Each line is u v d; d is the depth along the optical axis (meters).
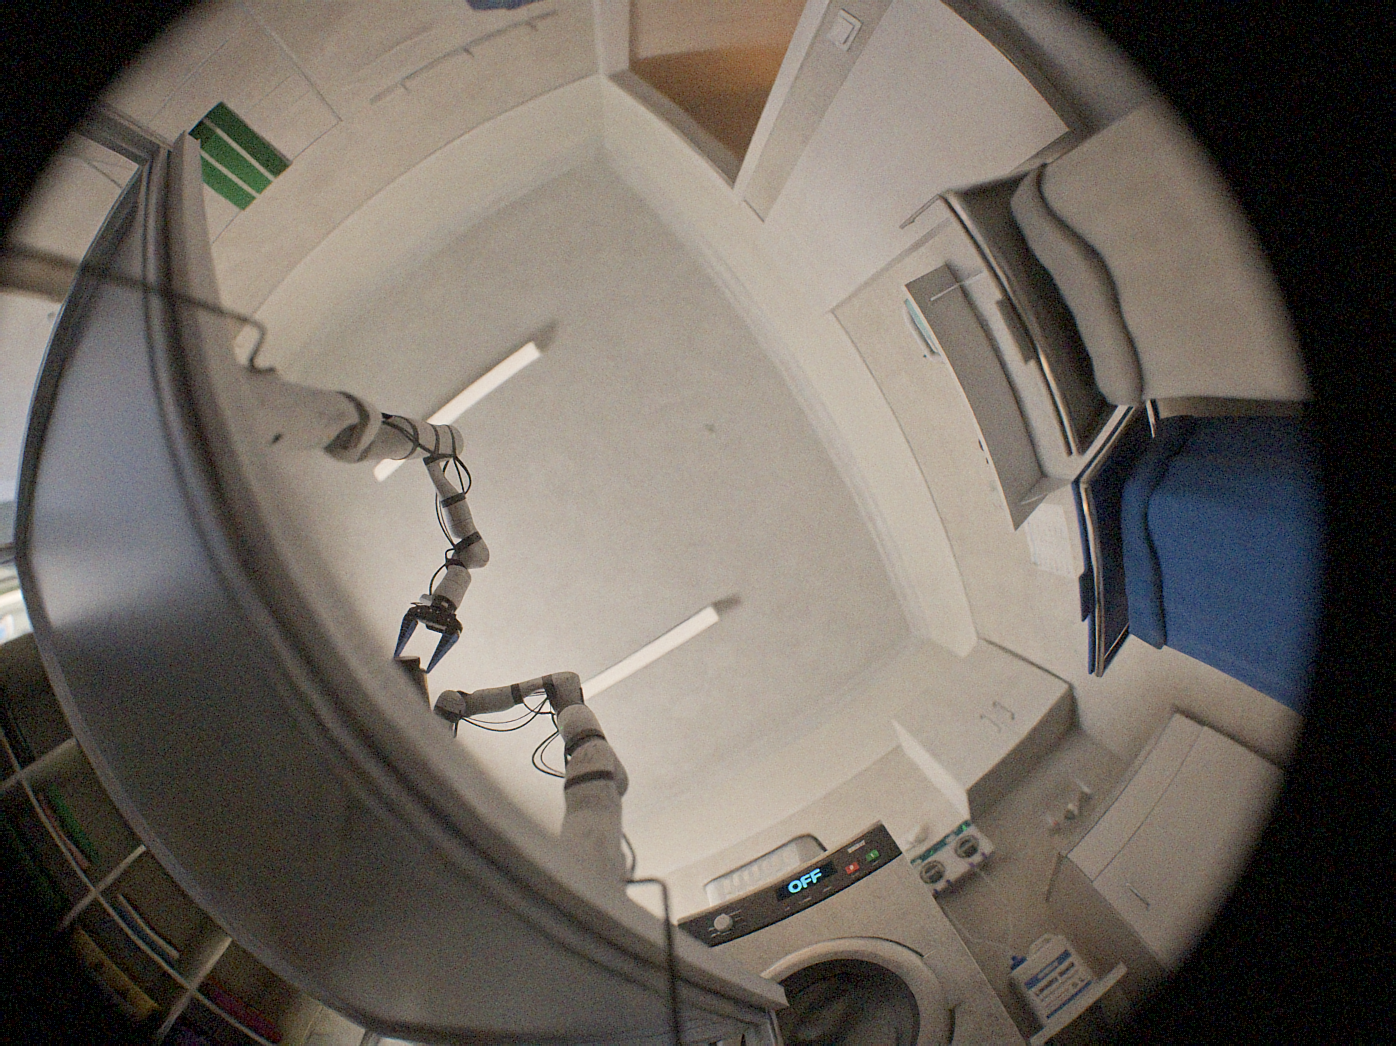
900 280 0.982
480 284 1.968
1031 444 0.851
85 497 0.252
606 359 2.052
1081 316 0.275
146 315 0.182
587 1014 0.397
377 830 0.315
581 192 1.878
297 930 0.385
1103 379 0.289
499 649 2.292
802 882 0.829
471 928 0.343
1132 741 0.637
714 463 2.140
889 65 0.336
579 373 2.062
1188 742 0.311
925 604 2.111
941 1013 0.263
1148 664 0.564
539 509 2.171
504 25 0.707
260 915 0.390
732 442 2.124
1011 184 0.295
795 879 0.852
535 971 0.363
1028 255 0.330
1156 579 0.287
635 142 1.578
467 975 0.374
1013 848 0.833
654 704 2.351
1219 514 0.148
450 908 0.336
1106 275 0.196
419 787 0.281
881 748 1.811
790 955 0.612
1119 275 0.179
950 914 0.759
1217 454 0.158
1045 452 0.811
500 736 2.387
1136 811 0.354
